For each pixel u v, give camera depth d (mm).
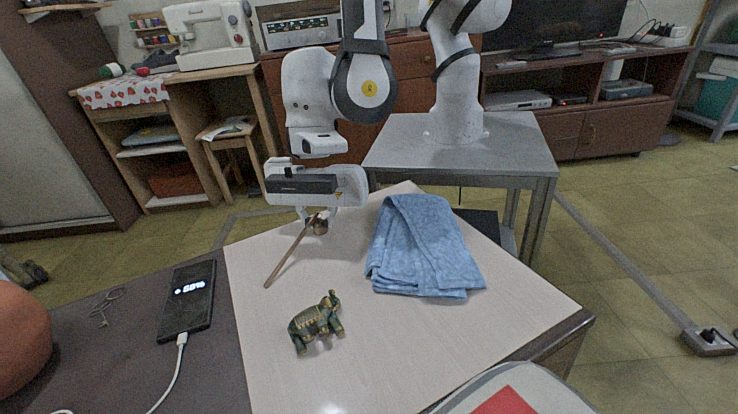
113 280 1500
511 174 770
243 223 1776
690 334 963
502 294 475
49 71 1490
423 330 440
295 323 439
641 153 1938
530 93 1824
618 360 957
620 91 1702
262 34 1488
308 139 524
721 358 931
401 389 379
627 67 1943
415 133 1014
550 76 2054
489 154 841
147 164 1989
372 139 1739
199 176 1824
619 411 850
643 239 1352
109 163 1773
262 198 1981
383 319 462
